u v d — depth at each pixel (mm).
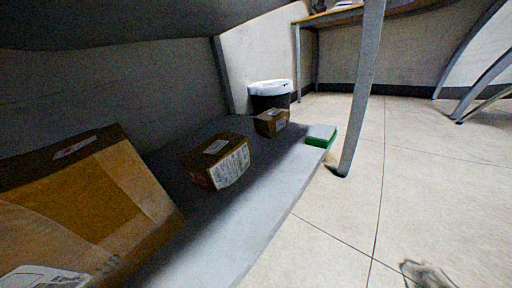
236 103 882
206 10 318
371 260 277
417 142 586
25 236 102
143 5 223
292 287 269
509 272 230
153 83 524
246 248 202
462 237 270
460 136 560
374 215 363
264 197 281
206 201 295
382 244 298
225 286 163
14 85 282
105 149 139
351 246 313
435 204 341
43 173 118
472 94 609
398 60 1065
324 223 379
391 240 299
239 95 884
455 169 420
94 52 366
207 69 680
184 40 562
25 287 108
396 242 292
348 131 413
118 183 154
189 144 556
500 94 534
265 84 900
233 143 327
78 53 340
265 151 424
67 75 336
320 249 324
